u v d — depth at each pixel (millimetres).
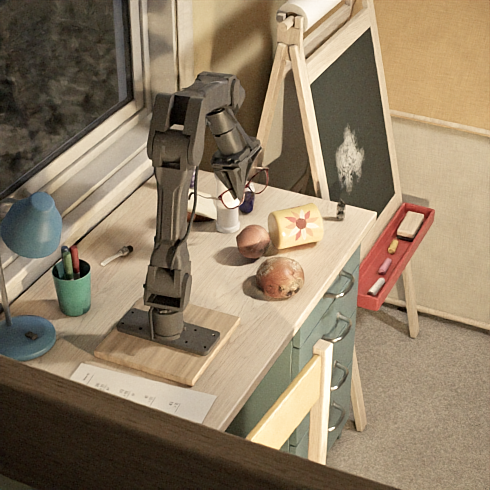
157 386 1988
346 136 2703
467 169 3028
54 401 596
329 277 2285
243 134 2221
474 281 3210
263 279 2214
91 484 619
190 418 1915
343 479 545
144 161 2561
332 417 2709
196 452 563
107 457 598
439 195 3111
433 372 3140
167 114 1939
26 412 611
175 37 2625
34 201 1833
